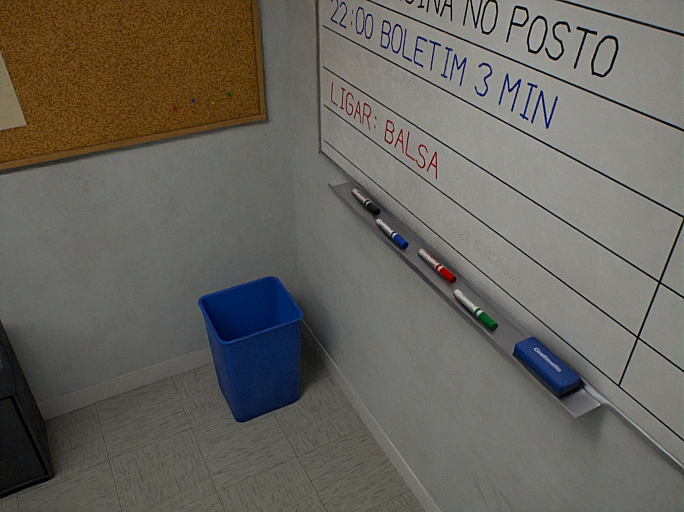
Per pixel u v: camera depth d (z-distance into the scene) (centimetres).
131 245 208.1
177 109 189.5
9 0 154.0
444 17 120.2
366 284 192.9
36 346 211.0
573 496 127.4
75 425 226.6
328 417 230.2
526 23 101.5
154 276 219.0
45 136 175.1
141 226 206.2
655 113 84.8
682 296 88.9
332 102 175.5
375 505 200.3
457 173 130.4
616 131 91.4
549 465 132.0
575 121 97.9
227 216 220.5
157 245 212.9
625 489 112.8
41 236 191.4
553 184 106.0
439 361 163.6
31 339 208.6
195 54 183.3
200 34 180.9
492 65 111.6
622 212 94.5
